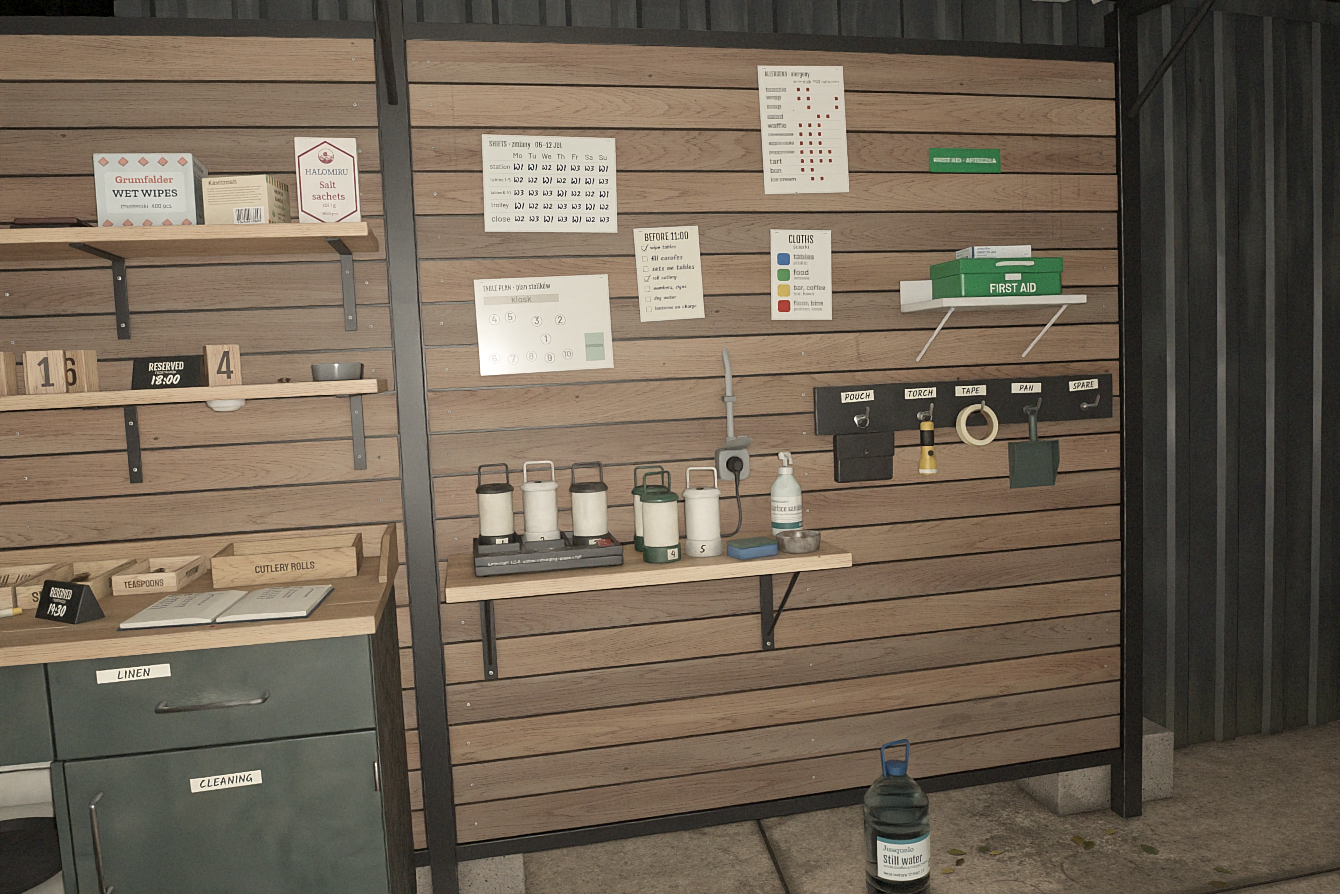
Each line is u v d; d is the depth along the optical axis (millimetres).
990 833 2578
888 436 2329
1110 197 2486
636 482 2141
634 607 2288
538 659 2247
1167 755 2708
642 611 2293
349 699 1578
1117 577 2569
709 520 2033
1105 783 2669
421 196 2119
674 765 2337
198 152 2017
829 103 2303
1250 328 3000
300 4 2345
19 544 1993
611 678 2289
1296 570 3102
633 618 2289
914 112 2353
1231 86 2908
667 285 2249
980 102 2389
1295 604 3111
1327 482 3086
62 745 1487
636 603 2288
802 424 2348
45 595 1635
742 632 2350
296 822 1573
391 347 2146
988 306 2241
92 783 1500
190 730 1527
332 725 1575
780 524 2212
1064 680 2556
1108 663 2582
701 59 2233
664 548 1982
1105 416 2506
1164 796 2716
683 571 1932
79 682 1487
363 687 1581
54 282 1974
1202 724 3064
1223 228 2939
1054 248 2468
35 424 1983
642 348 2251
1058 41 2780
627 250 2226
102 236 1762
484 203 2148
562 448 2227
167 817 1528
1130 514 2551
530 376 2199
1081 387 2484
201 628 1516
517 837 2267
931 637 2463
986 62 2387
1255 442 3033
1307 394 3064
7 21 1919
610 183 2204
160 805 1525
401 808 1927
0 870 1679
